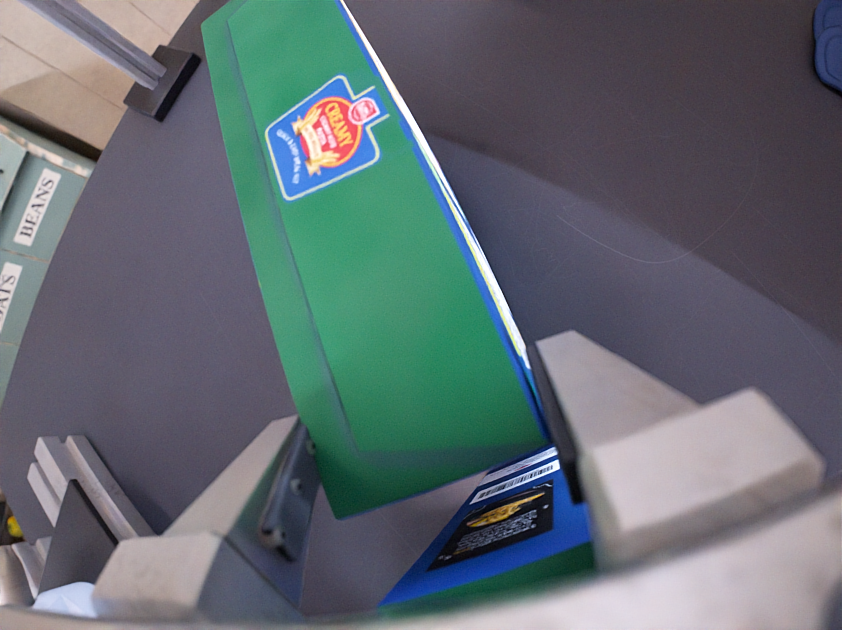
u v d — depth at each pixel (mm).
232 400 235
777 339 148
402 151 73
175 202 276
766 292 152
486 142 206
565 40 198
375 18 242
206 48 98
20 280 926
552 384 56
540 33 204
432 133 216
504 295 193
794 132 153
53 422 300
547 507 82
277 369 227
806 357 143
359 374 69
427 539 188
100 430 275
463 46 218
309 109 81
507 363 62
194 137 280
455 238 68
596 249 181
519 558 60
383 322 69
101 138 1209
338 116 79
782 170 154
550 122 196
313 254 75
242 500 54
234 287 245
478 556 69
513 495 108
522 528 75
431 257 68
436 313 67
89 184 325
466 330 65
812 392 140
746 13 165
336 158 77
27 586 175
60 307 314
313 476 68
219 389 239
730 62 167
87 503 210
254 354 234
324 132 79
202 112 282
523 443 60
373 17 243
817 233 146
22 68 882
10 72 858
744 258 158
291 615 51
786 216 152
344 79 80
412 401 66
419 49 227
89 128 1156
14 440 324
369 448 67
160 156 291
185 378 250
